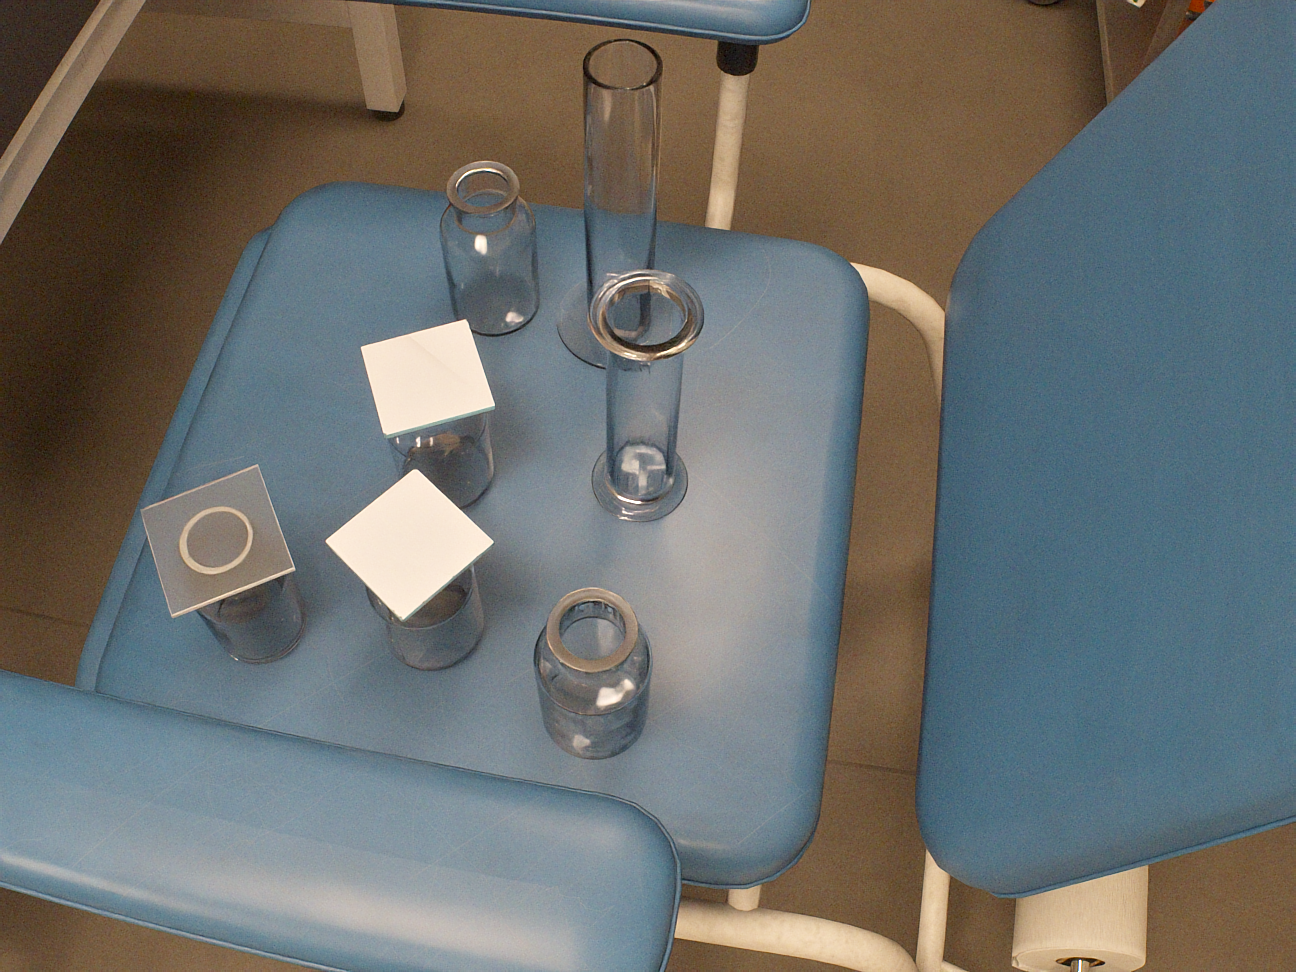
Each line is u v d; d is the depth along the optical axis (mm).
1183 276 727
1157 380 720
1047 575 759
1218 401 659
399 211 1075
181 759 618
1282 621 561
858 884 1297
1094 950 955
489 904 586
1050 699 712
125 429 1565
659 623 885
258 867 592
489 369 991
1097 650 686
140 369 1613
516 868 595
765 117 1866
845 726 1387
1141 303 761
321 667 862
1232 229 694
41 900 1258
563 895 589
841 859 1311
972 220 1772
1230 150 717
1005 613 788
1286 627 557
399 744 836
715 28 935
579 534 920
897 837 1323
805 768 838
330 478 940
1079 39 1991
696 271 1045
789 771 833
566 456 952
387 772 623
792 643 880
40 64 867
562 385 984
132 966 1229
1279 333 628
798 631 885
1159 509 677
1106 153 857
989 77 1931
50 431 1562
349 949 579
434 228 1064
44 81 877
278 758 623
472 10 959
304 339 1004
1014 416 863
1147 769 618
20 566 1462
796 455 958
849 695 1406
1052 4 2035
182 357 1624
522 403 975
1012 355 892
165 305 1667
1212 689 592
